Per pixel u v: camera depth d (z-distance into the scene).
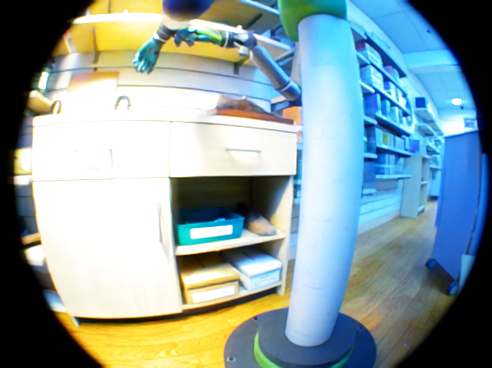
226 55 0.980
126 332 0.569
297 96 0.801
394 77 1.819
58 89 0.616
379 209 2.059
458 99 3.111
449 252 0.767
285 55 1.073
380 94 1.665
